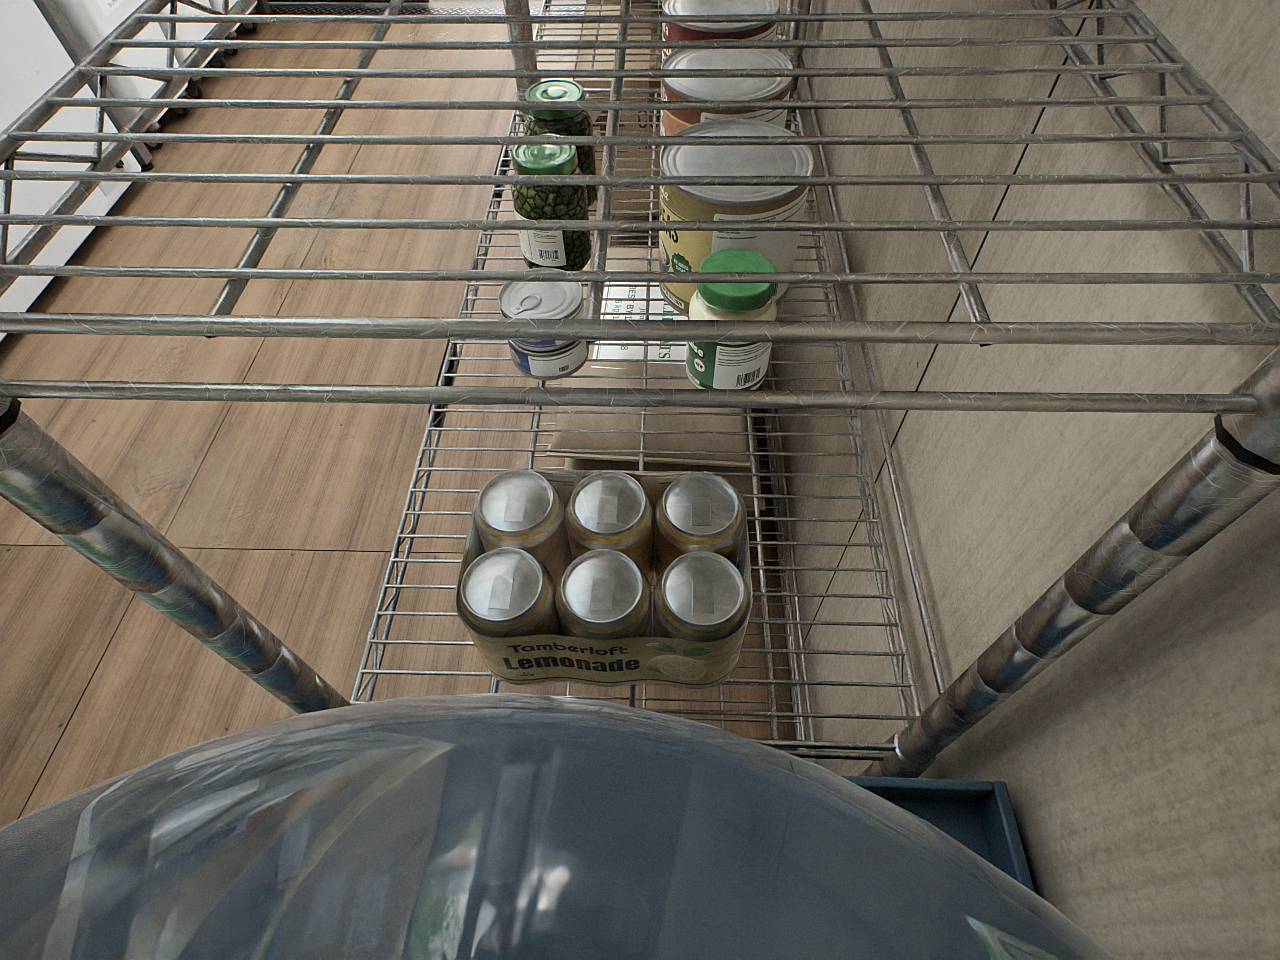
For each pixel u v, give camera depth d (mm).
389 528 1333
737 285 615
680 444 999
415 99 2322
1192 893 283
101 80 291
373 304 1718
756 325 185
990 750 452
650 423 995
